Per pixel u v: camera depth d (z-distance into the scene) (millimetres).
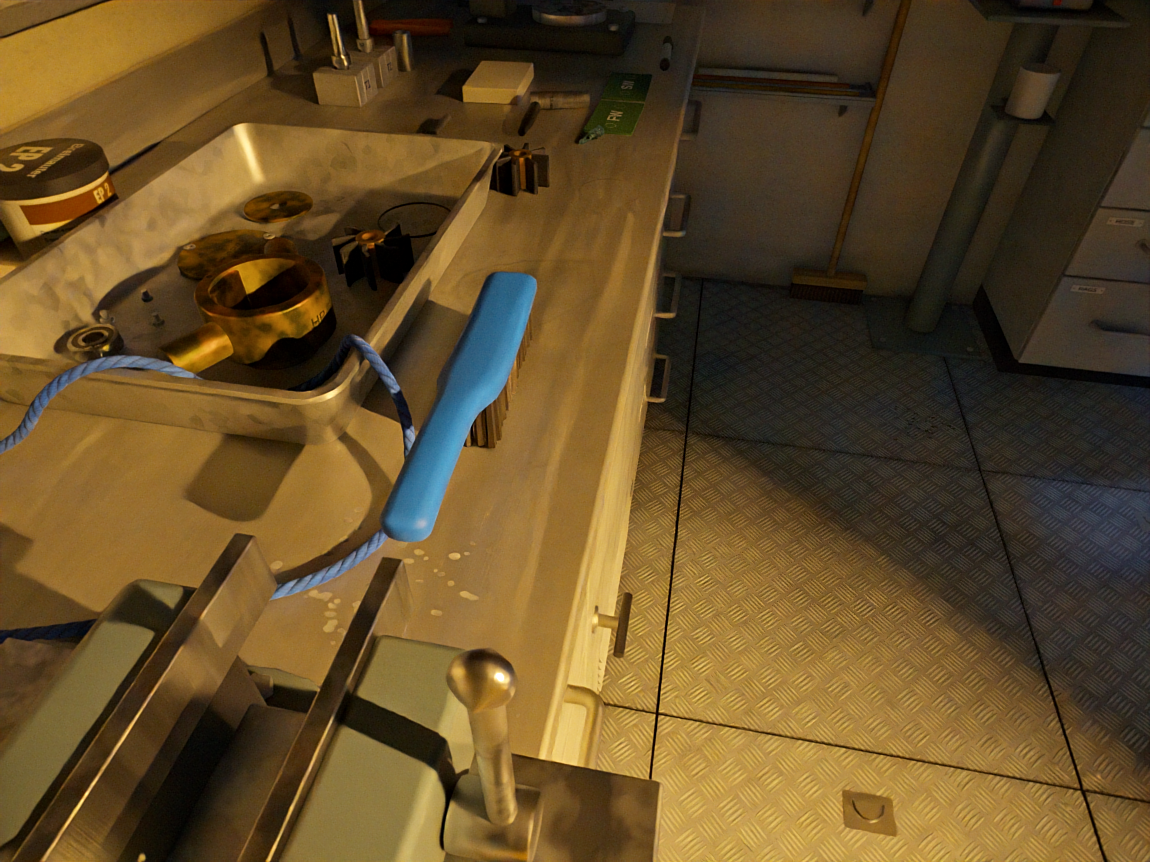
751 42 1897
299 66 1089
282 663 365
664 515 1620
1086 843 1130
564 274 647
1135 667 1352
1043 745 1243
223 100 967
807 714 1281
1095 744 1245
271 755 247
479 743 172
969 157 1817
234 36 972
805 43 1876
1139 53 1536
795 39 1874
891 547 1557
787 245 2250
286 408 444
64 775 193
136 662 218
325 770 197
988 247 2139
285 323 500
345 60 943
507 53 1145
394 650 223
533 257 669
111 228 604
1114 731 1262
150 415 483
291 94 996
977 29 1787
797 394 1937
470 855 209
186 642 221
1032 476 1719
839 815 1158
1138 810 1166
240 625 249
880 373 2006
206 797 237
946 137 1962
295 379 532
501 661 156
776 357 2058
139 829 223
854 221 2161
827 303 2268
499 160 751
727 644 1382
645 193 771
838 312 2231
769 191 2148
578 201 756
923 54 1844
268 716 257
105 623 228
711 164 2127
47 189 591
